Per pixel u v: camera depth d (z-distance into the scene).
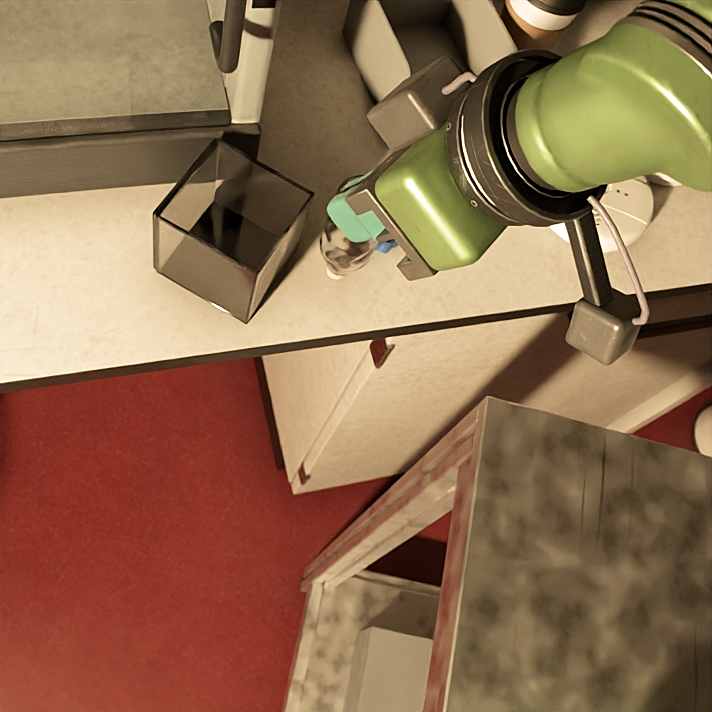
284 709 1.160
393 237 0.345
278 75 0.680
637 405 1.375
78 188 0.568
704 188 0.257
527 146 0.290
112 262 0.570
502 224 0.331
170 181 0.589
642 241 0.695
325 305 0.595
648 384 1.242
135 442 1.409
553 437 0.598
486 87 0.296
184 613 1.307
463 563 0.543
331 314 0.593
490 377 0.976
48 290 0.549
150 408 1.442
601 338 0.336
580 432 0.605
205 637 1.298
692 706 0.534
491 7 0.670
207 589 1.332
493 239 0.329
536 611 0.538
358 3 0.671
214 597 1.329
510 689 0.512
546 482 0.581
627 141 0.257
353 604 1.231
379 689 1.092
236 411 1.478
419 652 1.126
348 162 0.657
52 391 1.413
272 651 1.313
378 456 1.224
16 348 0.527
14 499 1.319
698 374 1.265
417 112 0.328
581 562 0.561
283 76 0.681
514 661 0.520
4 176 0.533
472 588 0.535
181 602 1.313
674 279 0.685
